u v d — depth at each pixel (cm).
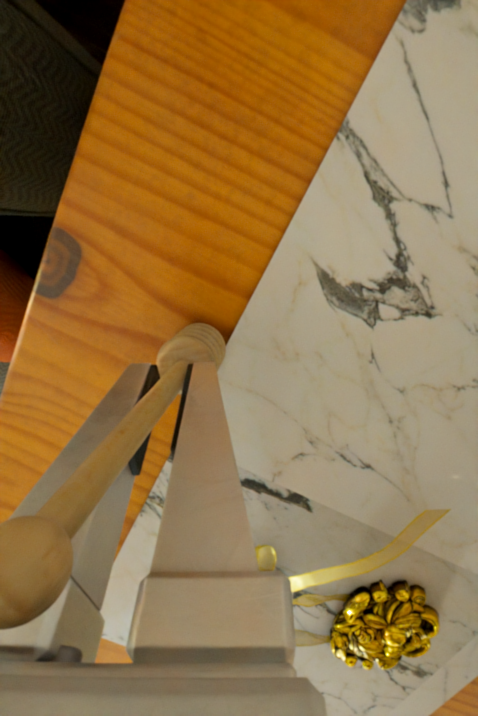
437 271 13.1
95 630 6.6
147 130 12.0
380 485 16.3
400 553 15.9
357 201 12.4
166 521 6.8
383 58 11.0
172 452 8.5
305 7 10.8
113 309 14.1
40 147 18.8
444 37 10.8
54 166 20.5
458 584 18.3
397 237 12.8
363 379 14.6
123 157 12.3
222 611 5.3
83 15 54.6
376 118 11.6
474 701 21.8
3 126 15.8
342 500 16.7
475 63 11.0
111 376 15.0
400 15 10.7
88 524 6.8
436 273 13.2
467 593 18.5
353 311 13.7
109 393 9.9
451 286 13.3
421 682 21.0
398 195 12.3
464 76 11.1
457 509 16.7
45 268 13.6
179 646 5.0
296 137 11.9
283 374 14.6
